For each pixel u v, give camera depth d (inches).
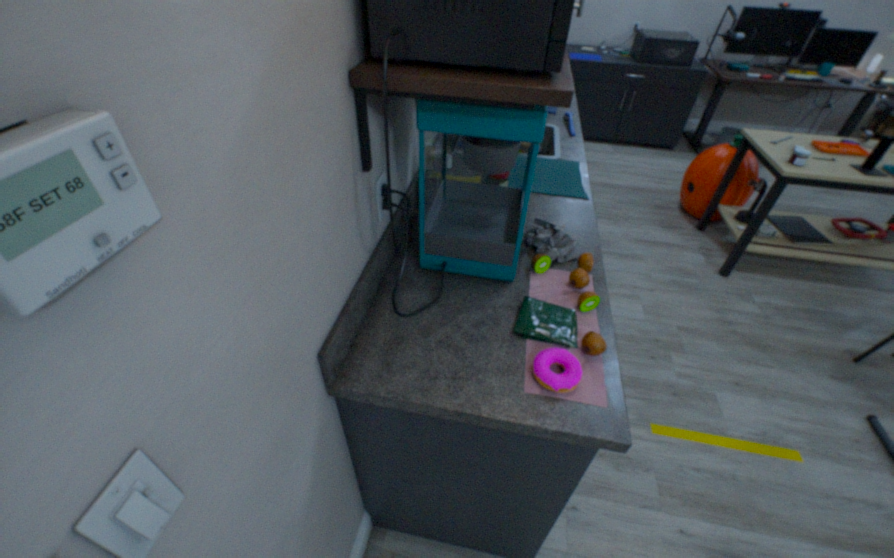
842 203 130.84
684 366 79.25
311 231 26.88
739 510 59.50
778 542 56.47
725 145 112.04
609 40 160.48
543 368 33.32
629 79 145.32
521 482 39.12
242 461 22.63
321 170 26.99
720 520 58.39
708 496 60.85
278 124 21.35
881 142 79.88
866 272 103.71
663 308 91.48
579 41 162.68
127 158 11.97
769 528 57.79
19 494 11.49
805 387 76.35
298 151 23.74
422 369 34.61
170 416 16.78
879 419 71.63
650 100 148.26
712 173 110.82
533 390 33.32
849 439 68.58
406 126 45.83
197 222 16.70
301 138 23.86
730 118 169.48
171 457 17.18
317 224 27.60
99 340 13.22
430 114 33.21
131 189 12.24
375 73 28.31
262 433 24.35
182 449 17.77
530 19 26.00
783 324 88.76
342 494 42.31
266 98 20.01
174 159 15.10
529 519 44.46
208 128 16.54
